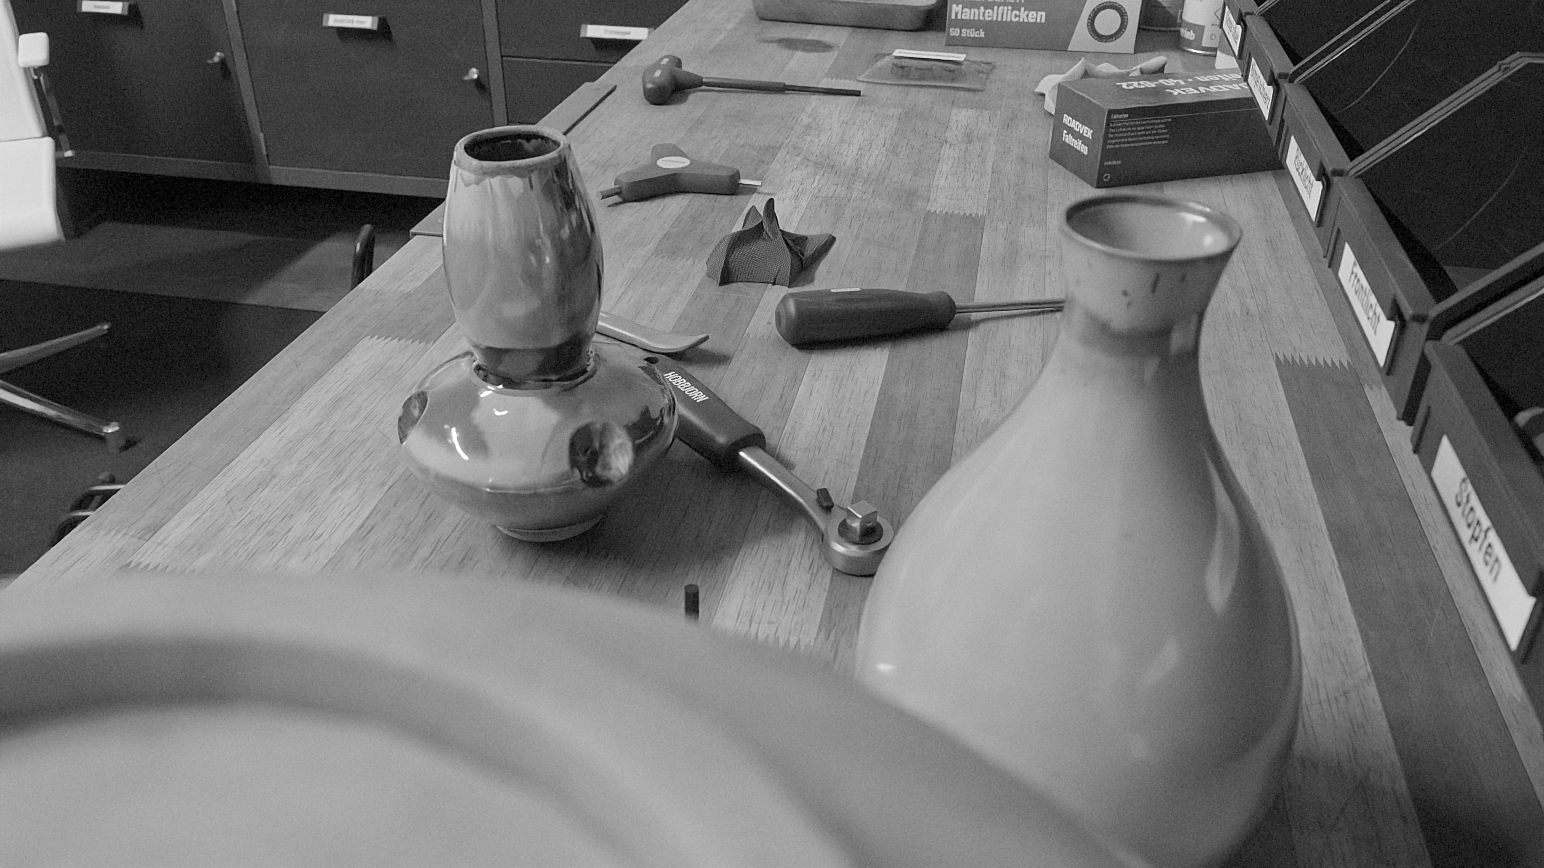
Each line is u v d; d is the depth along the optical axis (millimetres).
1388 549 541
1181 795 314
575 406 501
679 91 1133
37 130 2208
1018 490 318
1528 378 348
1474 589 518
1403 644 488
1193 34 1252
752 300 754
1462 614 504
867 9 1325
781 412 639
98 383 2380
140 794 85
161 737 89
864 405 646
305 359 685
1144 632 305
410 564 527
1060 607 308
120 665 90
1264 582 322
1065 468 311
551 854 81
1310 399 654
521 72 2560
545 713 82
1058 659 308
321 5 2573
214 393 2350
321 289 2762
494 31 2526
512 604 111
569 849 81
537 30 2508
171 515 557
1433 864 397
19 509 2020
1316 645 487
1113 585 306
